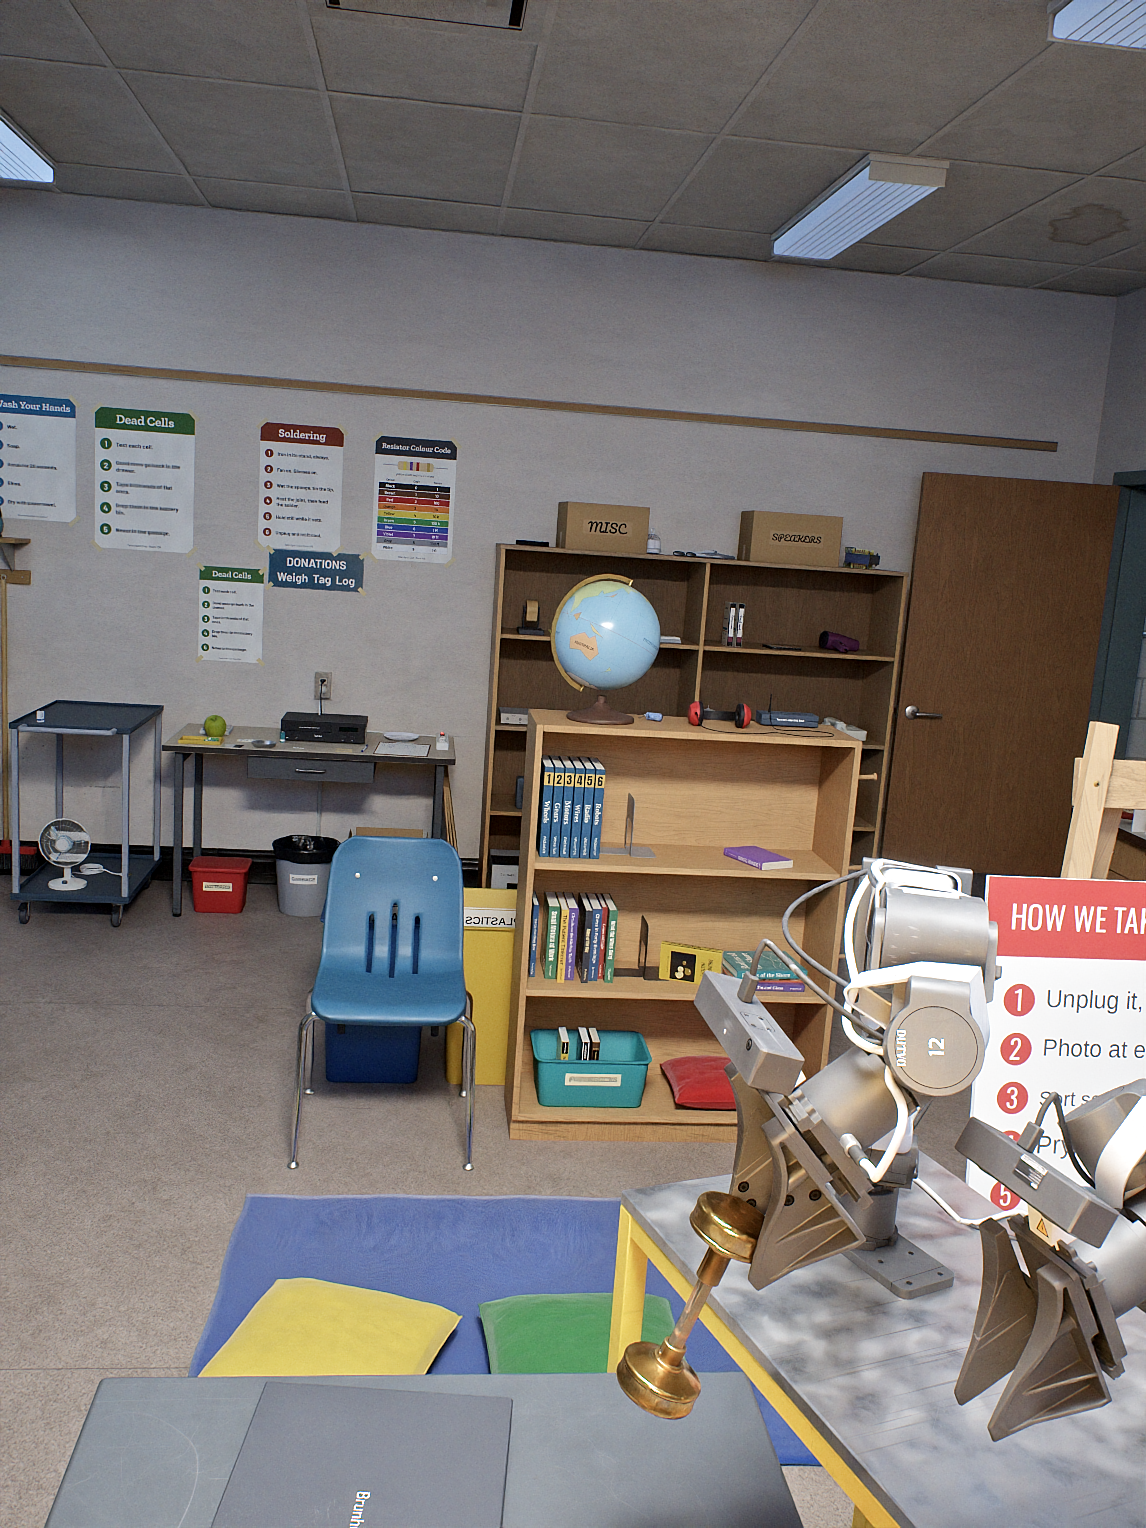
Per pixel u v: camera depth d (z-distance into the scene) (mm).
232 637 5899
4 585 5691
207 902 5605
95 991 4633
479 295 5748
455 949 3804
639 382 5894
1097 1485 1006
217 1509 919
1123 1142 883
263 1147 3585
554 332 5812
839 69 3451
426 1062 4225
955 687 6044
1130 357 5929
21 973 4756
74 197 5492
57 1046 4148
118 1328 2758
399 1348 2563
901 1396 1096
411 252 5683
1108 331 6091
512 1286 3003
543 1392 1100
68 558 5758
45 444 5659
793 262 5836
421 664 6019
